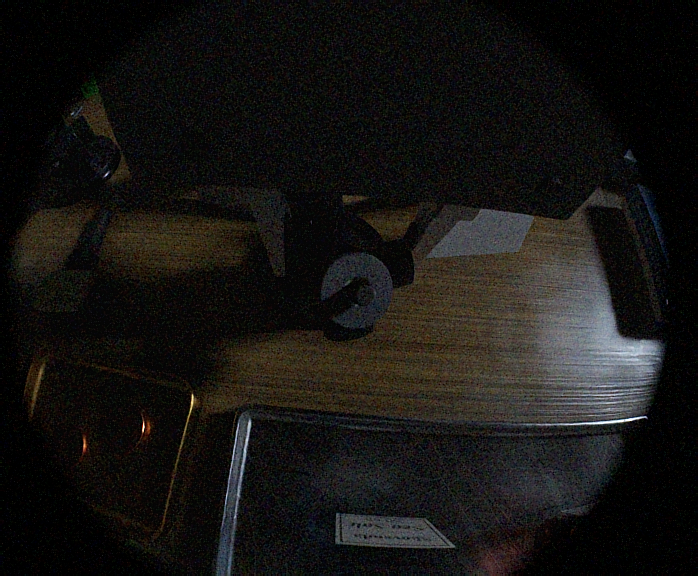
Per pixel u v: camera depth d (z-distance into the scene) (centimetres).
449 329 14.4
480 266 16.0
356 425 12.2
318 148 6.0
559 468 11.2
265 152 6.0
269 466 11.5
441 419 11.4
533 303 15.0
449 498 10.9
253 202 8.8
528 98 5.1
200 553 10.3
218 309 15.0
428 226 10.4
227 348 14.1
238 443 11.3
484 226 14.9
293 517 10.7
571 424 11.1
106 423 11.9
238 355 13.9
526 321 14.6
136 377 13.0
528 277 15.7
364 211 17.7
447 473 11.4
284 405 13.0
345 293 8.1
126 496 10.8
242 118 5.3
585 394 12.9
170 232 17.1
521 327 14.4
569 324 14.5
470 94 5.1
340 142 5.9
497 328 14.4
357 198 18.1
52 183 16.4
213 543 10.5
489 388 13.2
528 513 10.5
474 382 13.3
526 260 16.2
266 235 10.5
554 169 6.5
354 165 6.4
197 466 11.8
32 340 14.1
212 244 16.7
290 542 10.3
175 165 6.1
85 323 14.6
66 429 11.7
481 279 15.6
